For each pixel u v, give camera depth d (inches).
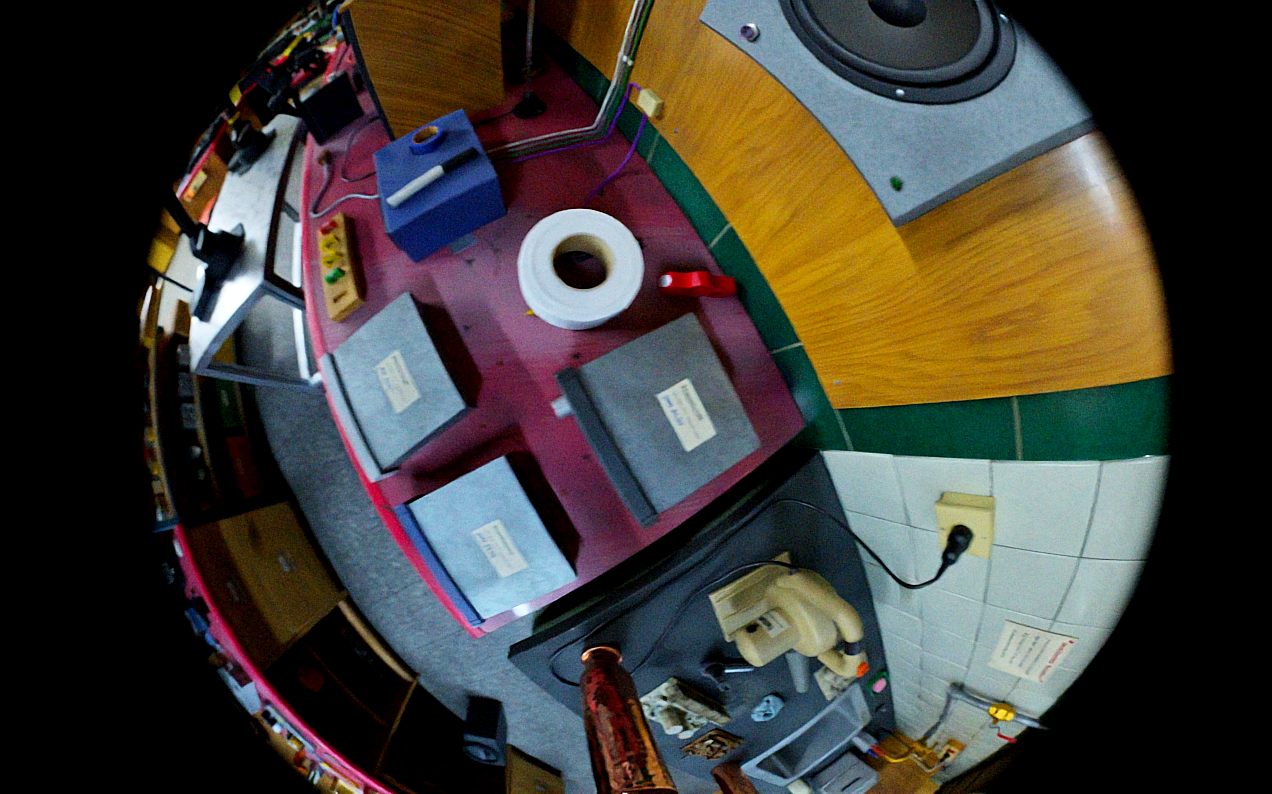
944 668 12.44
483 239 15.74
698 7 6.62
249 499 22.04
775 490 18.69
